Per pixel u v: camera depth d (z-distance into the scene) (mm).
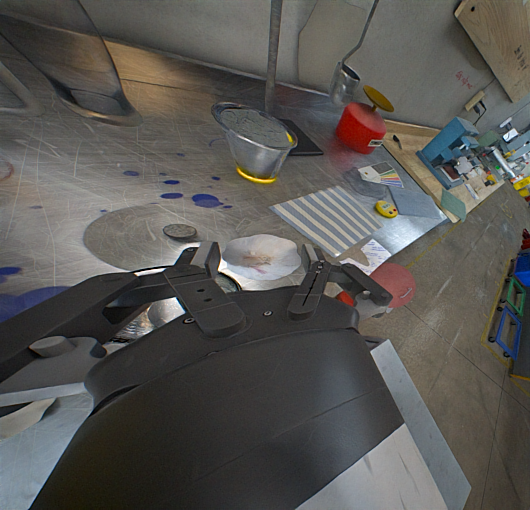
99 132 252
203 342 69
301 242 361
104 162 244
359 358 67
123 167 253
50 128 228
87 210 220
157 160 277
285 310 91
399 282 968
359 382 57
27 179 204
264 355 51
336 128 539
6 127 209
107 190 236
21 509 145
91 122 251
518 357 2004
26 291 180
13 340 54
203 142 325
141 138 276
